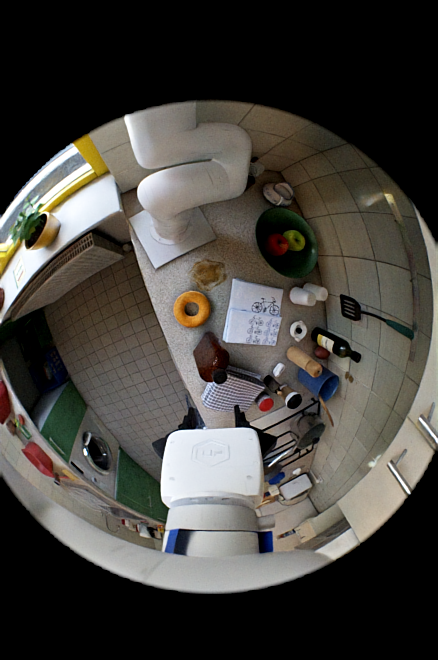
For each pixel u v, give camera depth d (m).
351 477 0.566
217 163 0.167
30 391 1.061
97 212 0.320
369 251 0.305
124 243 1.070
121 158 0.164
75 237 0.336
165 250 0.481
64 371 1.375
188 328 0.586
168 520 0.090
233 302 0.574
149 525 1.308
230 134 0.080
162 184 0.170
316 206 0.406
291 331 0.627
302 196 0.432
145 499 1.455
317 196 0.363
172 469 0.147
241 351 0.649
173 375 1.625
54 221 0.232
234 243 0.520
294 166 0.323
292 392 0.670
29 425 0.559
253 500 0.117
